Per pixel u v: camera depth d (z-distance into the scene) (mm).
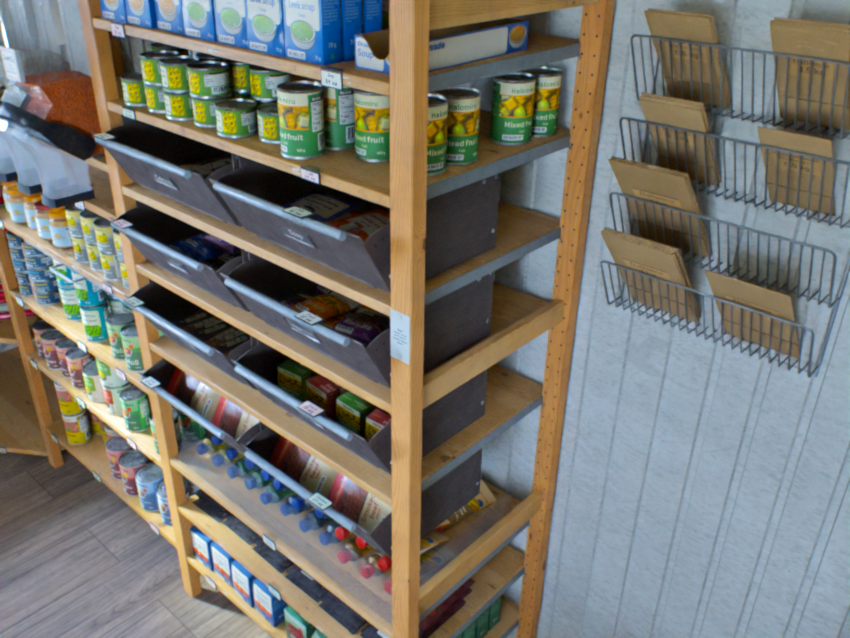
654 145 1319
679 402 1535
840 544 1410
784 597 1529
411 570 1457
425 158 1097
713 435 1509
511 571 1939
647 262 1318
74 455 2590
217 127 1401
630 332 1562
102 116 1636
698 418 1520
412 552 1438
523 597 2005
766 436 1434
